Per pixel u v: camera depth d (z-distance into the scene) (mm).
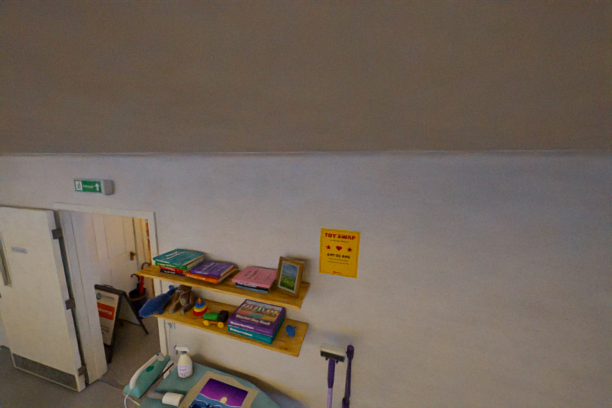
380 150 876
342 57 189
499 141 596
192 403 1184
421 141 628
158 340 2574
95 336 2039
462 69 205
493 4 128
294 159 1072
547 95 263
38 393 1937
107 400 1893
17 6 139
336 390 1241
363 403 1202
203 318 1236
